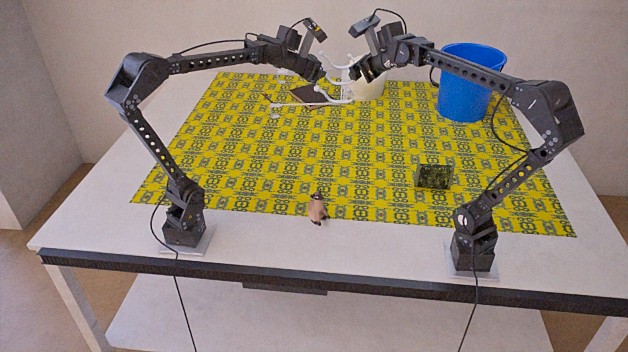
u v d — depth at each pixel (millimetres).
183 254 1302
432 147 1770
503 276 1247
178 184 1215
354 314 1879
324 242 1350
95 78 2737
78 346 2013
